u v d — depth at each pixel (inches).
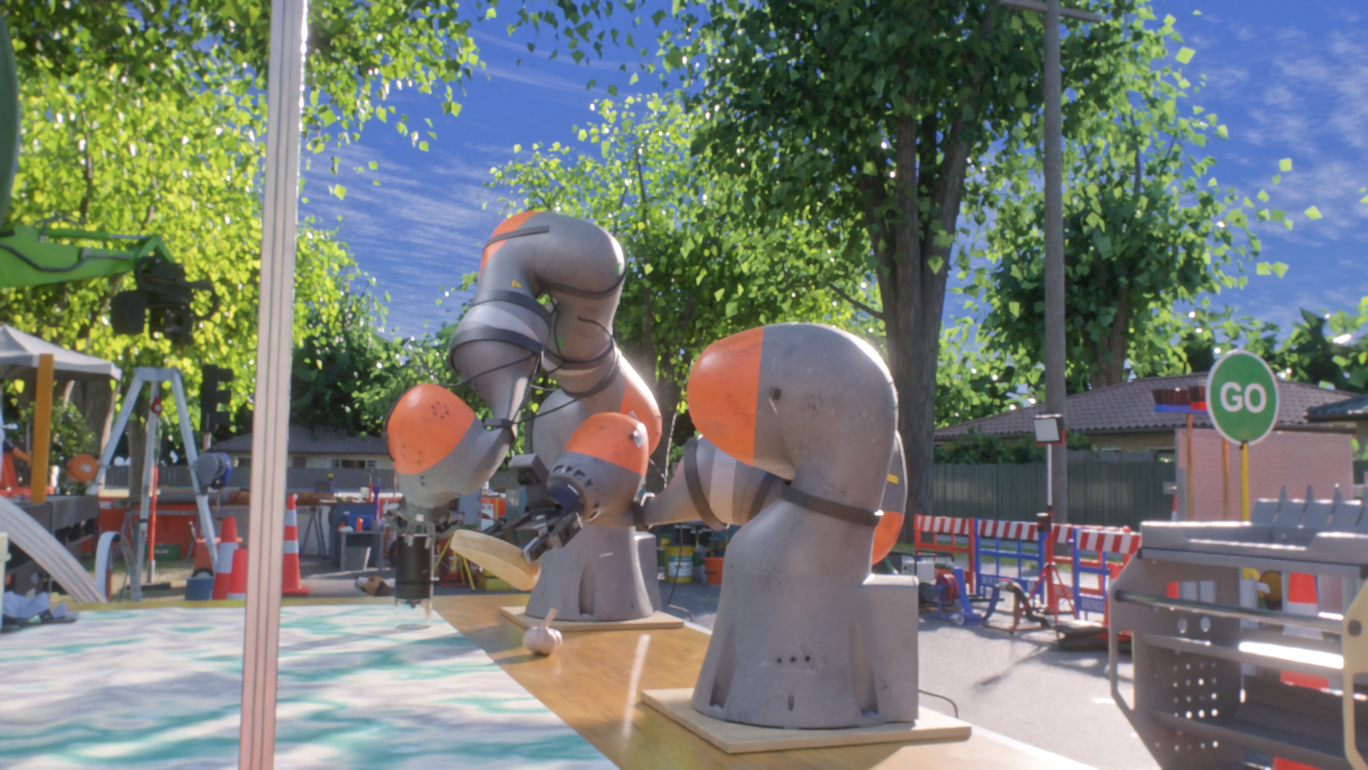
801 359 49.47
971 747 46.06
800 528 48.86
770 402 49.45
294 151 27.73
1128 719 114.61
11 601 77.04
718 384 50.56
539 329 69.05
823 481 49.03
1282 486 120.48
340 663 63.07
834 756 44.21
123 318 347.88
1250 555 104.29
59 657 63.78
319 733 46.21
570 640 74.28
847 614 48.74
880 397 49.61
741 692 47.97
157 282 353.47
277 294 27.54
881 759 43.85
